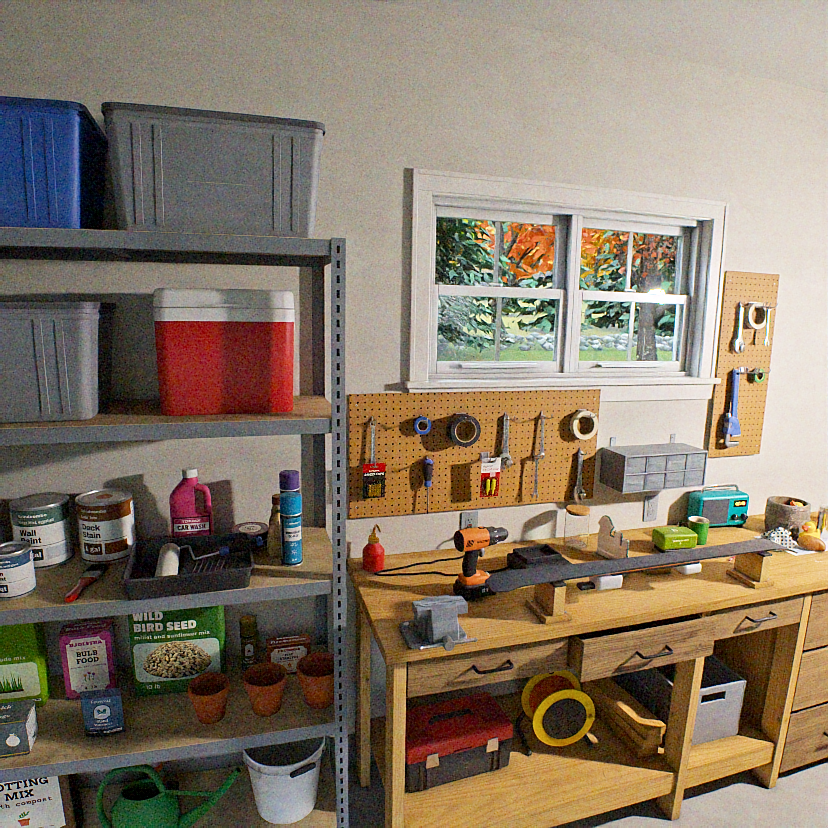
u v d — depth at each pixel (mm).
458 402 2143
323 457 2051
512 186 2072
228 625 2060
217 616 1838
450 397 2131
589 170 2161
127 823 1709
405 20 1884
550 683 2152
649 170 2233
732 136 2317
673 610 1816
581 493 2333
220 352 1569
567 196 2139
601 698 2304
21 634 1690
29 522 1623
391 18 1870
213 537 1799
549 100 2071
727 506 2477
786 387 2621
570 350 2313
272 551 1797
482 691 2420
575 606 1816
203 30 1721
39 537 1638
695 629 1805
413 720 2019
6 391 1392
